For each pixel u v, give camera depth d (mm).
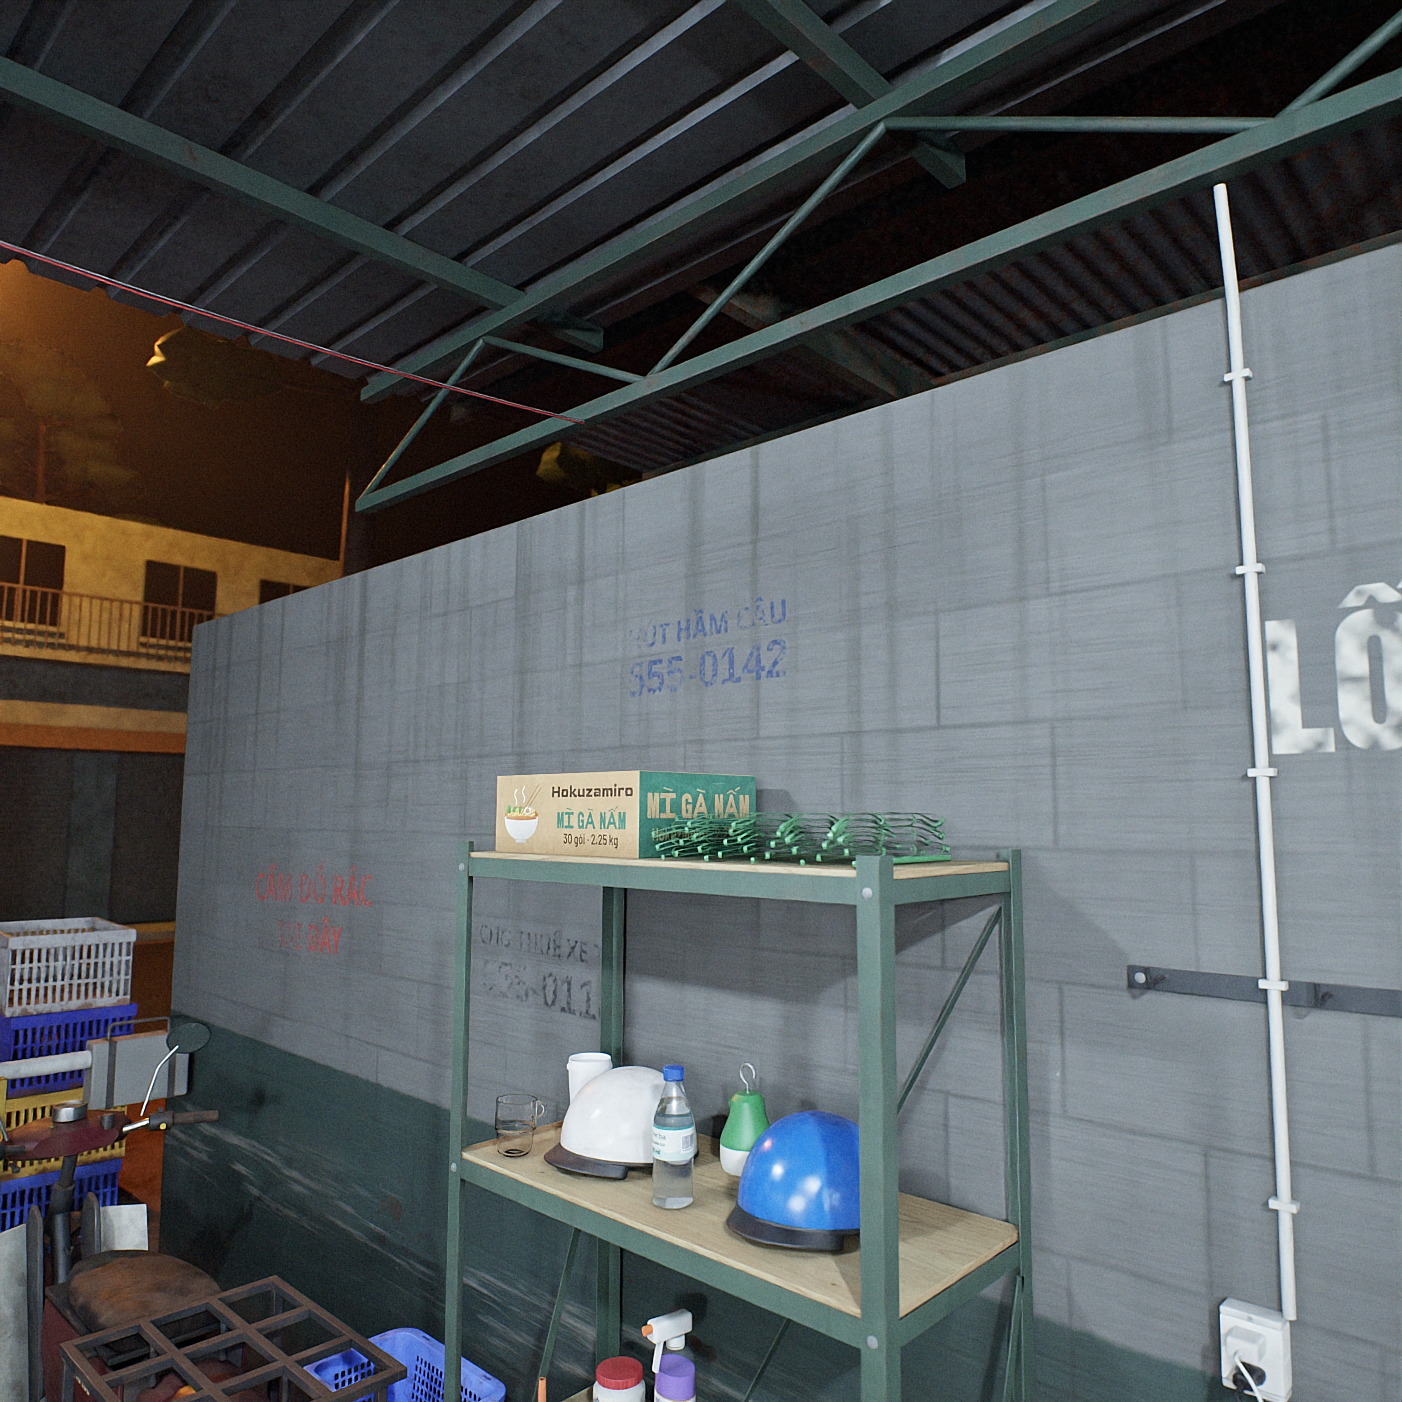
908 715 1767
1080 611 1571
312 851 3215
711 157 2092
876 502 1851
